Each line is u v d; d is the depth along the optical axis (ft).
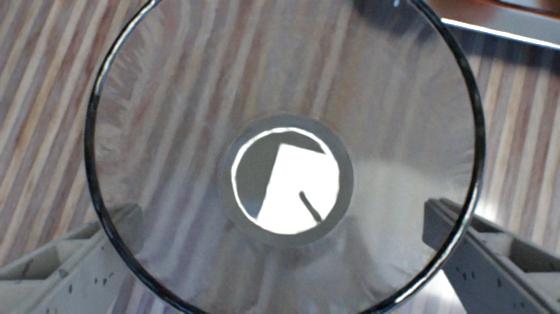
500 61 0.639
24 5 0.681
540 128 0.619
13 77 0.660
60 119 0.645
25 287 0.220
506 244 0.268
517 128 0.620
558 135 0.616
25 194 0.626
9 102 0.652
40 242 0.613
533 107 0.625
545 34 0.562
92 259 0.261
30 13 0.678
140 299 0.594
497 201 0.602
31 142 0.640
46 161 0.634
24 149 0.638
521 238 0.263
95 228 0.307
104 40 0.666
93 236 0.280
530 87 0.630
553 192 0.602
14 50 0.668
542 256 0.246
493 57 0.640
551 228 0.593
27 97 0.653
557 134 0.617
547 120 0.621
